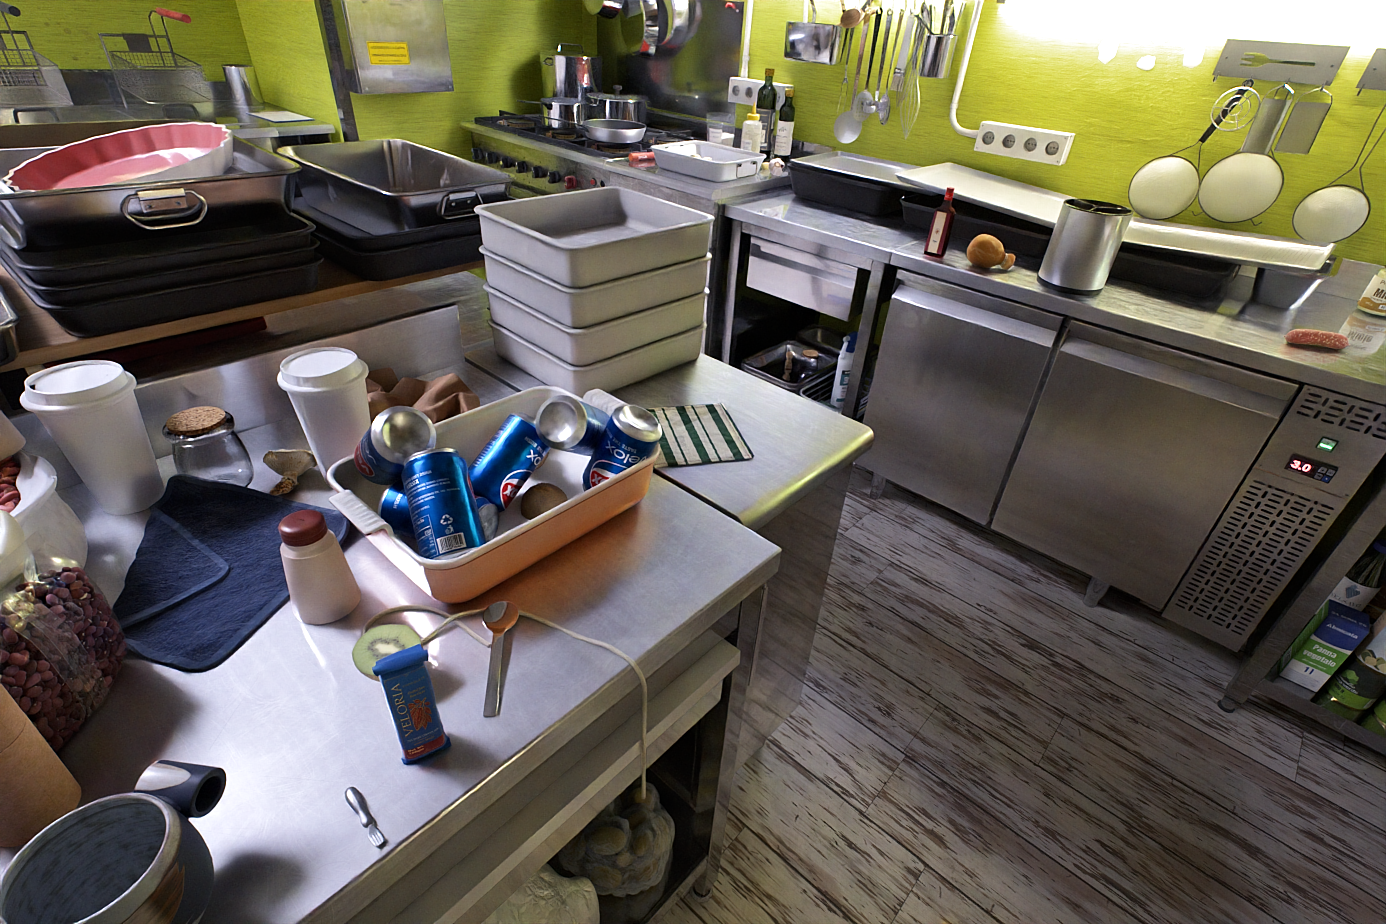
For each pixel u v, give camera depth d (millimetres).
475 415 896
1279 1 1654
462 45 2814
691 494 918
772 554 821
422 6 2519
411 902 585
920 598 1993
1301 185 1787
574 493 883
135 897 407
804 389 2421
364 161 1391
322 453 835
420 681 531
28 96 2300
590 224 1229
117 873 478
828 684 1717
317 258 1025
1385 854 1458
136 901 408
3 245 850
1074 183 2115
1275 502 1554
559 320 1020
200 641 653
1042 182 2171
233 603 698
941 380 1967
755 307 2609
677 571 785
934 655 1819
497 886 673
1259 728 1698
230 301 959
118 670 625
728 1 2644
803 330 2767
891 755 1565
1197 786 1555
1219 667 1852
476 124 2860
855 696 1693
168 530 771
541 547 754
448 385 1000
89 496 828
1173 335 1544
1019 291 1725
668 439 1009
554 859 1150
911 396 2051
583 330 1007
